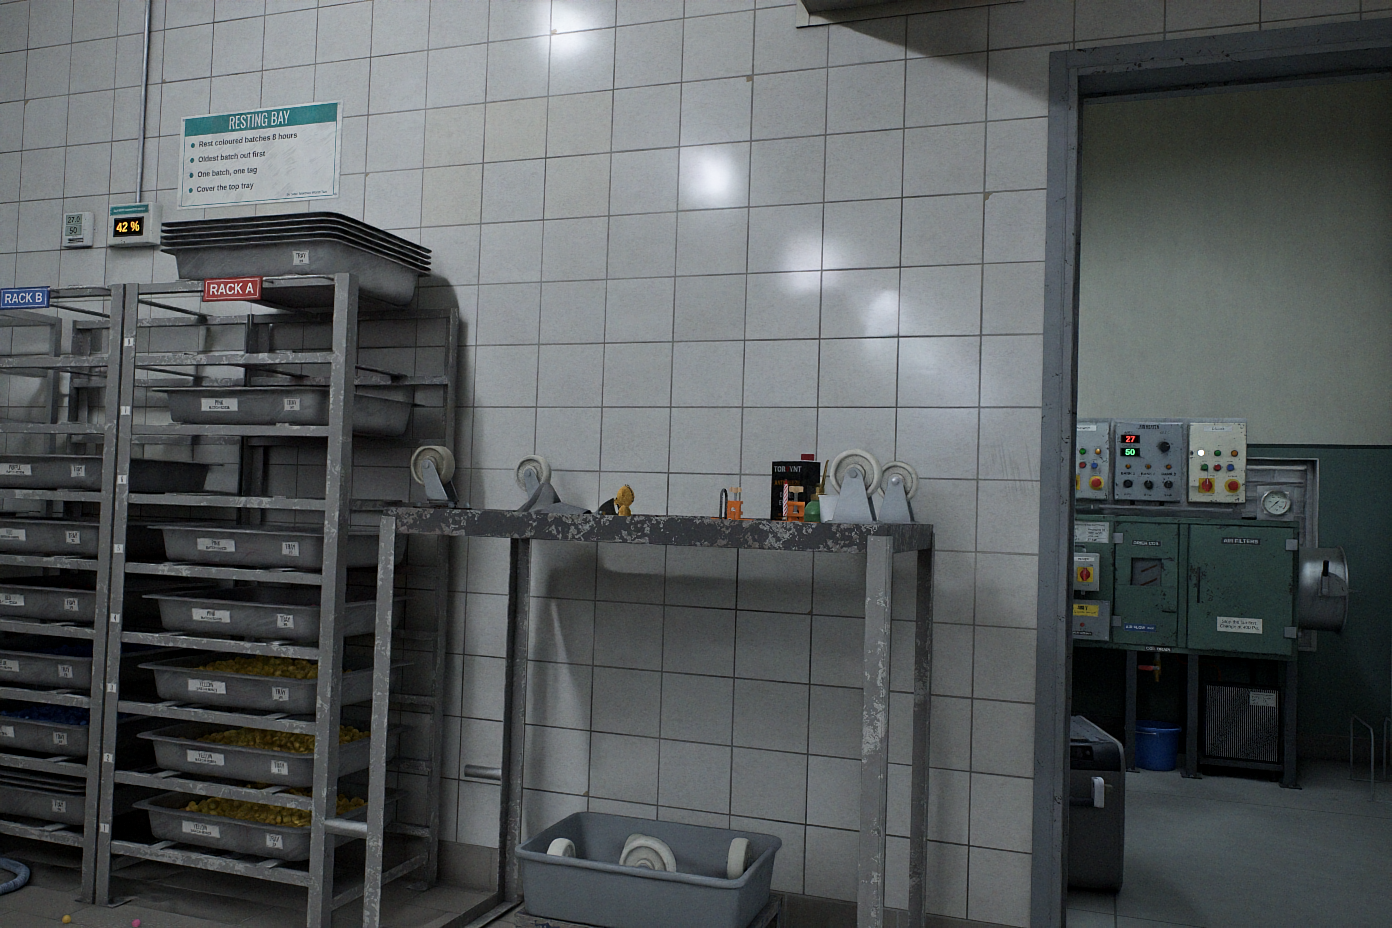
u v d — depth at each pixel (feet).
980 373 8.975
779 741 9.393
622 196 10.097
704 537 7.244
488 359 10.488
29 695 9.926
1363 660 17.144
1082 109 9.173
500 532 7.746
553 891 7.859
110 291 9.812
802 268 9.504
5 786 10.042
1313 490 17.787
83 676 9.924
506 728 9.830
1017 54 8.981
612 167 10.143
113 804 10.158
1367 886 11.172
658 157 9.995
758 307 9.620
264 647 9.095
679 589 9.751
